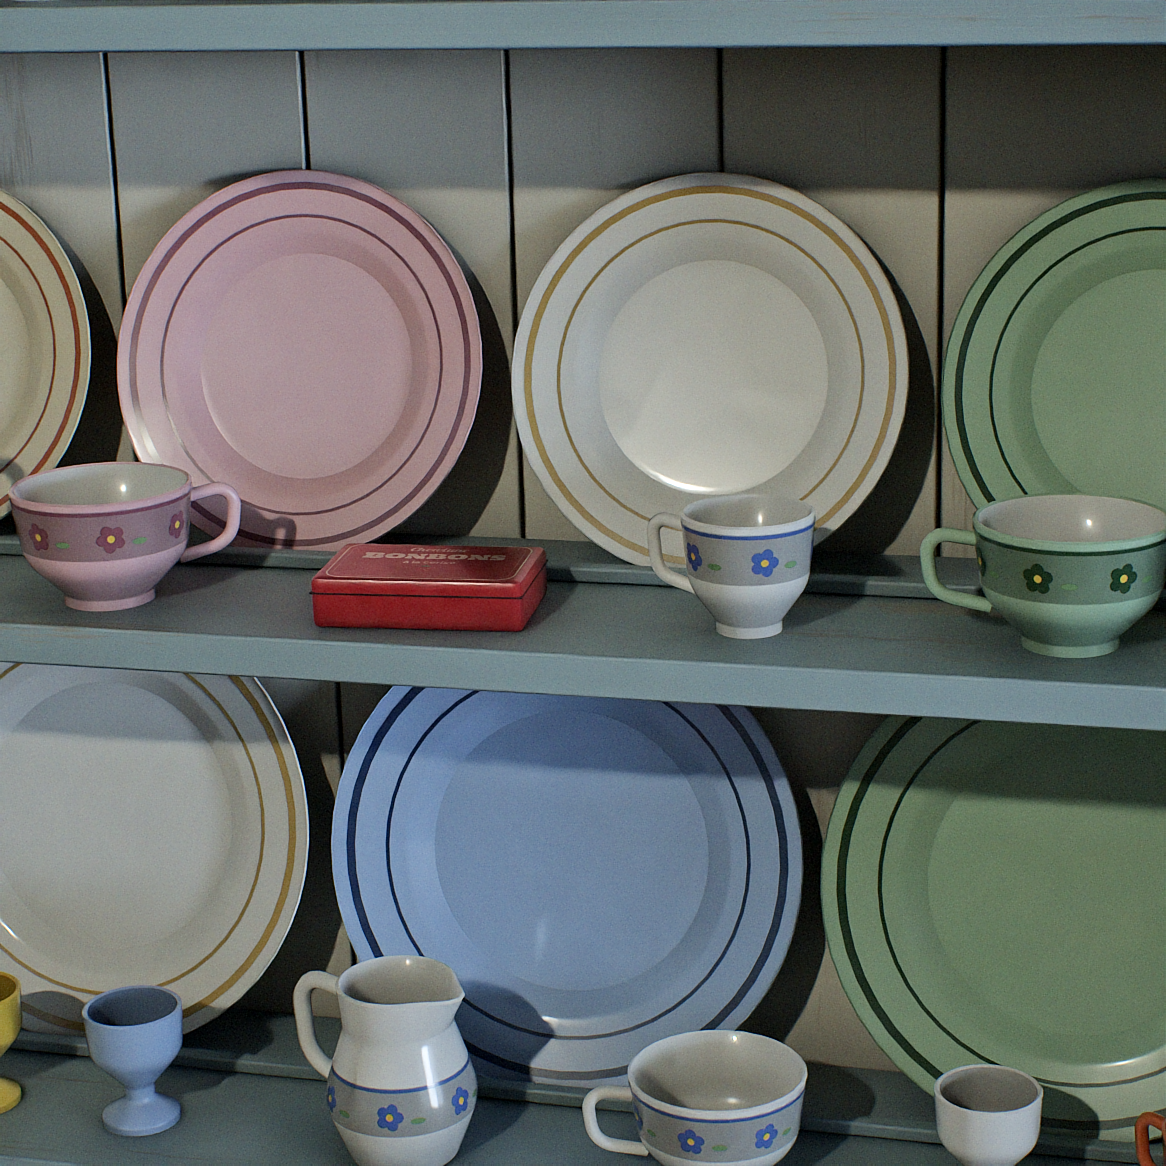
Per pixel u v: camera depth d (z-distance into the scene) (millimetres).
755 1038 1252
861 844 1274
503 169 1254
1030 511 1136
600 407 1250
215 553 1269
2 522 1366
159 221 1310
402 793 1337
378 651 1141
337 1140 1279
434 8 1052
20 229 1319
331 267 1286
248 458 1298
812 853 1313
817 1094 1311
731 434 1234
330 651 1148
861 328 1208
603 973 1328
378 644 1142
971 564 1235
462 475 1305
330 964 1407
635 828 1319
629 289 1245
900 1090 1313
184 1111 1313
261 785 1355
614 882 1323
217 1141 1282
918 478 1243
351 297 1284
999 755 1264
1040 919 1266
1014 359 1194
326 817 1381
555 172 1248
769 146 1217
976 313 1192
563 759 1325
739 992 1296
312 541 1277
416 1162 1236
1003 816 1268
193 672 1170
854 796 1270
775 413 1229
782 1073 1242
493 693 1322
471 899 1342
